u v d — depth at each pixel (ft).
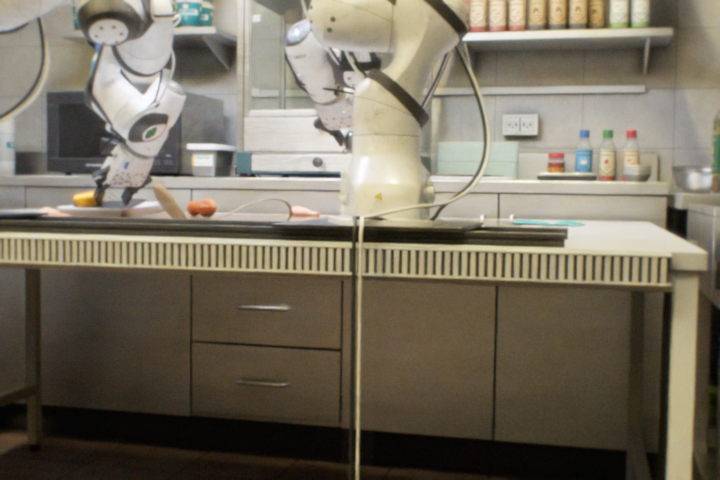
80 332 10.207
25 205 10.286
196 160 9.938
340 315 9.465
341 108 7.062
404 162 4.832
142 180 7.428
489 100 10.865
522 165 10.747
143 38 5.876
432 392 9.272
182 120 10.264
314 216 8.645
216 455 9.802
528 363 9.022
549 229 5.221
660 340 8.708
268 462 9.578
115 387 10.137
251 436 10.022
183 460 9.607
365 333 9.409
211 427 10.132
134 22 5.561
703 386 7.767
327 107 7.015
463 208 9.098
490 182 8.987
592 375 8.879
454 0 4.917
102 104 6.703
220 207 9.723
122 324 10.076
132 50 5.966
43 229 5.127
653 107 10.422
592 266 4.326
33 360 9.821
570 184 8.803
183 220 5.735
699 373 7.769
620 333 8.794
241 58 9.856
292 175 11.099
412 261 4.513
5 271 10.398
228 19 11.604
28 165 12.334
